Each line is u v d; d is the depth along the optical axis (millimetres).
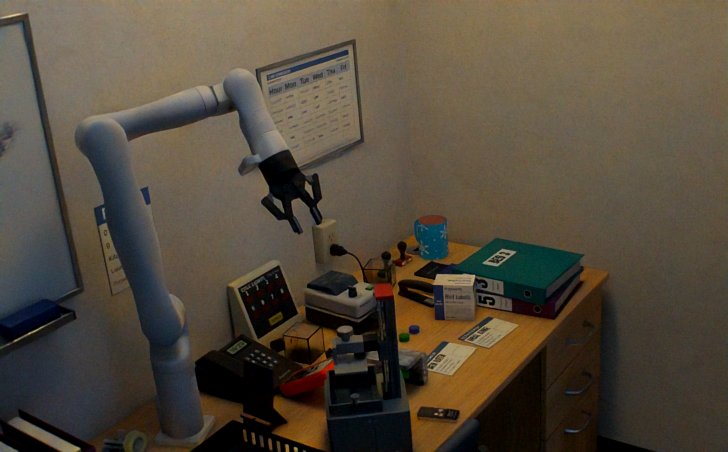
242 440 1935
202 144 2184
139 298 1825
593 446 2839
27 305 1816
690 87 2343
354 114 2680
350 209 2742
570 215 2700
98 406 2030
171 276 2164
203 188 2210
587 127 2567
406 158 2962
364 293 2394
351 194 2734
